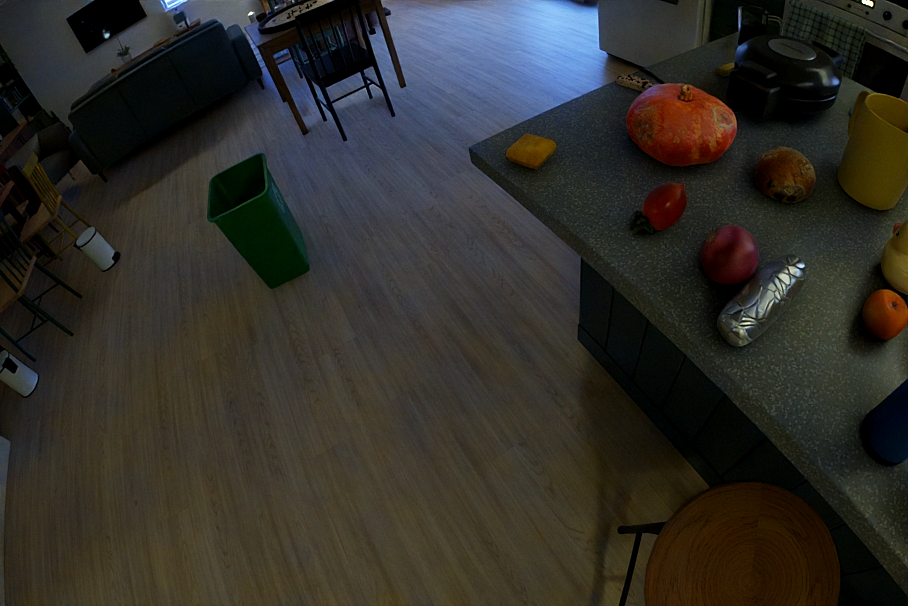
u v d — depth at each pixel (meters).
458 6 4.358
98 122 3.214
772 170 0.566
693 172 0.658
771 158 0.572
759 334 0.436
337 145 2.803
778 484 0.809
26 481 1.564
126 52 5.167
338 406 1.569
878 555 0.288
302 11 2.697
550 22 3.551
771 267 0.462
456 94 2.920
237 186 1.980
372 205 2.291
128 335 2.077
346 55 2.682
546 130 0.808
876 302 0.399
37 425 1.793
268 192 1.732
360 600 1.115
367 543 1.229
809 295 0.473
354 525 1.274
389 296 1.861
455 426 1.434
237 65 3.632
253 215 1.734
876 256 0.478
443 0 4.645
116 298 2.322
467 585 1.100
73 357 2.074
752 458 0.872
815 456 0.357
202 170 3.101
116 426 1.696
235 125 3.515
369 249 2.076
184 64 3.360
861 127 0.488
